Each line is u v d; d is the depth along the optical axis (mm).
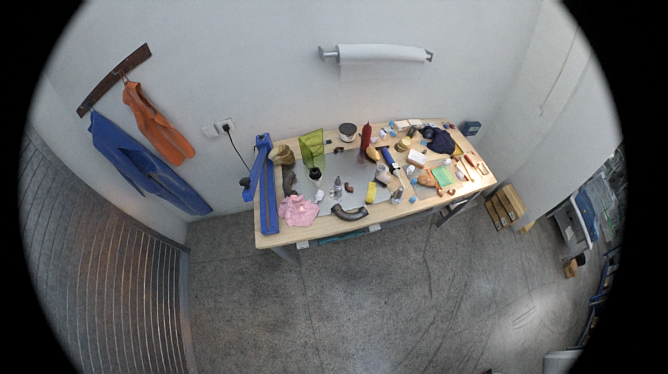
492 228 1543
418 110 1200
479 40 661
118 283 634
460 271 1371
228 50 635
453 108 1211
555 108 567
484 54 749
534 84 699
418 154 991
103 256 578
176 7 348
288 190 905
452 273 1377
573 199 893
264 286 1472
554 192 831
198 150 1084
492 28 551
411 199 851
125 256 787
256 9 506
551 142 785
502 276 1227
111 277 591
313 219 851
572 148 538
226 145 1127
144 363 479
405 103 1131
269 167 996
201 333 1182
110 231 698
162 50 484
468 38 668
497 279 1228
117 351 334
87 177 557
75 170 441
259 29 594
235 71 740
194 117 874
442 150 1009
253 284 1482
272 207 858
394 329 1191
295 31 644
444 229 1628
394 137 1133
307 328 1260
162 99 694
